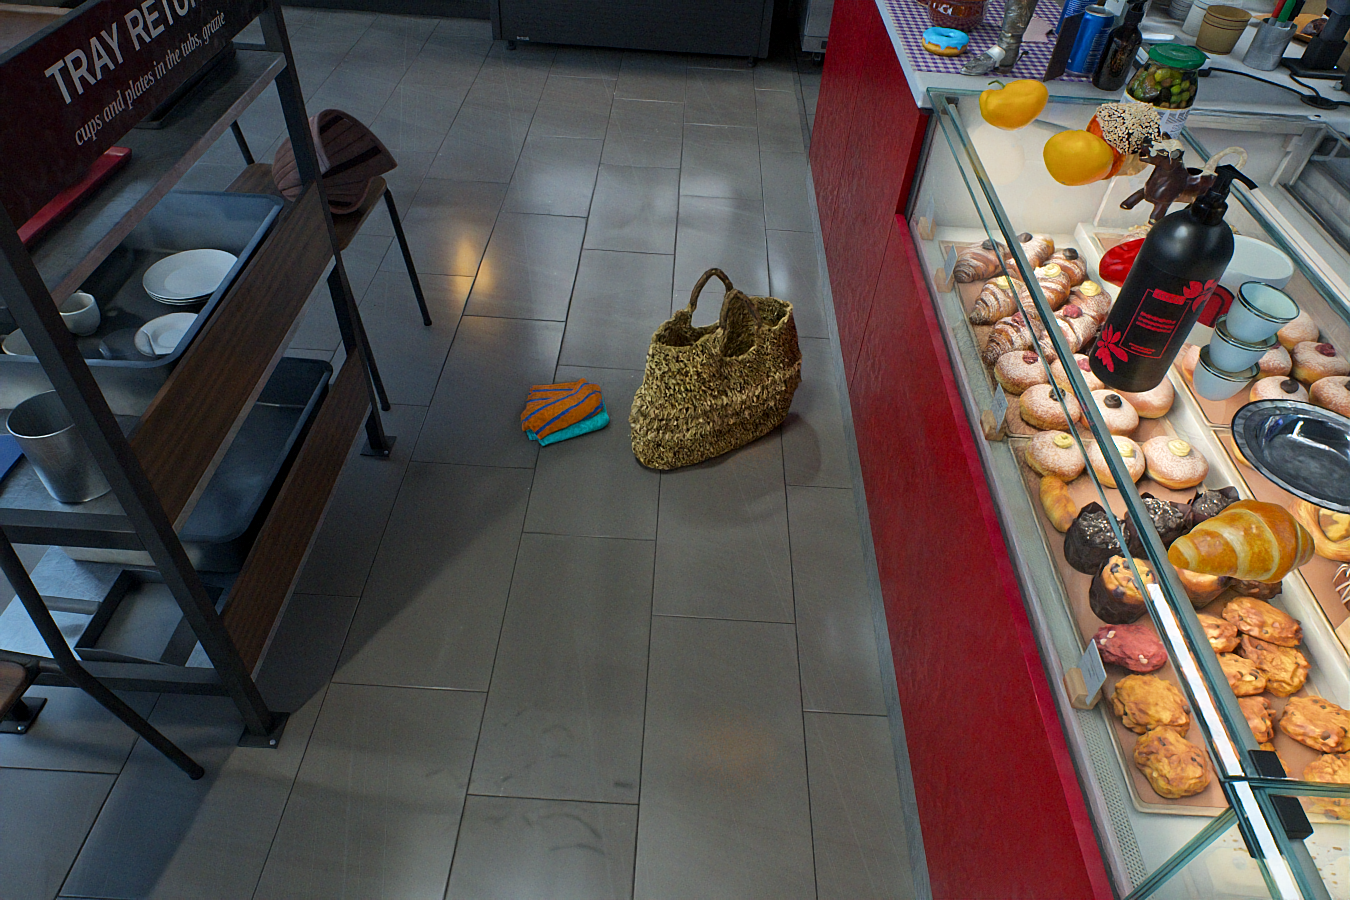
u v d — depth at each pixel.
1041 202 1.813
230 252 1.713
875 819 1.541
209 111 1.300
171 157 1.193
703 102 3.721
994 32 1.939
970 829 1.217
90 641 1.516
